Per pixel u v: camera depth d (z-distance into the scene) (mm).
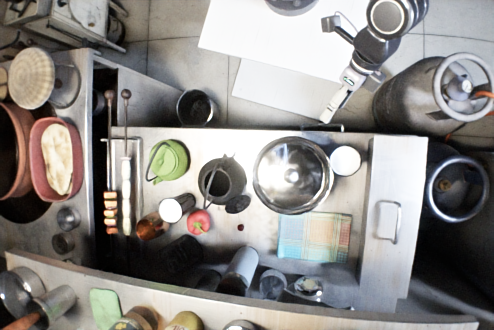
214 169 738
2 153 833
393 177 704
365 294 747
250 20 869
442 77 914
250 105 1669
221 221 908
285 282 830
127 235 920
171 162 840
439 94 806
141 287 474
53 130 870
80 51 851
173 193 935
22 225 984
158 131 925
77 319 518
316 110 1578
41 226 959
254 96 1646
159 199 948
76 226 896
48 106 900
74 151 835
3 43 1250
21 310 524
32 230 973
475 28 1347
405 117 1021
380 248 727
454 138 1441
